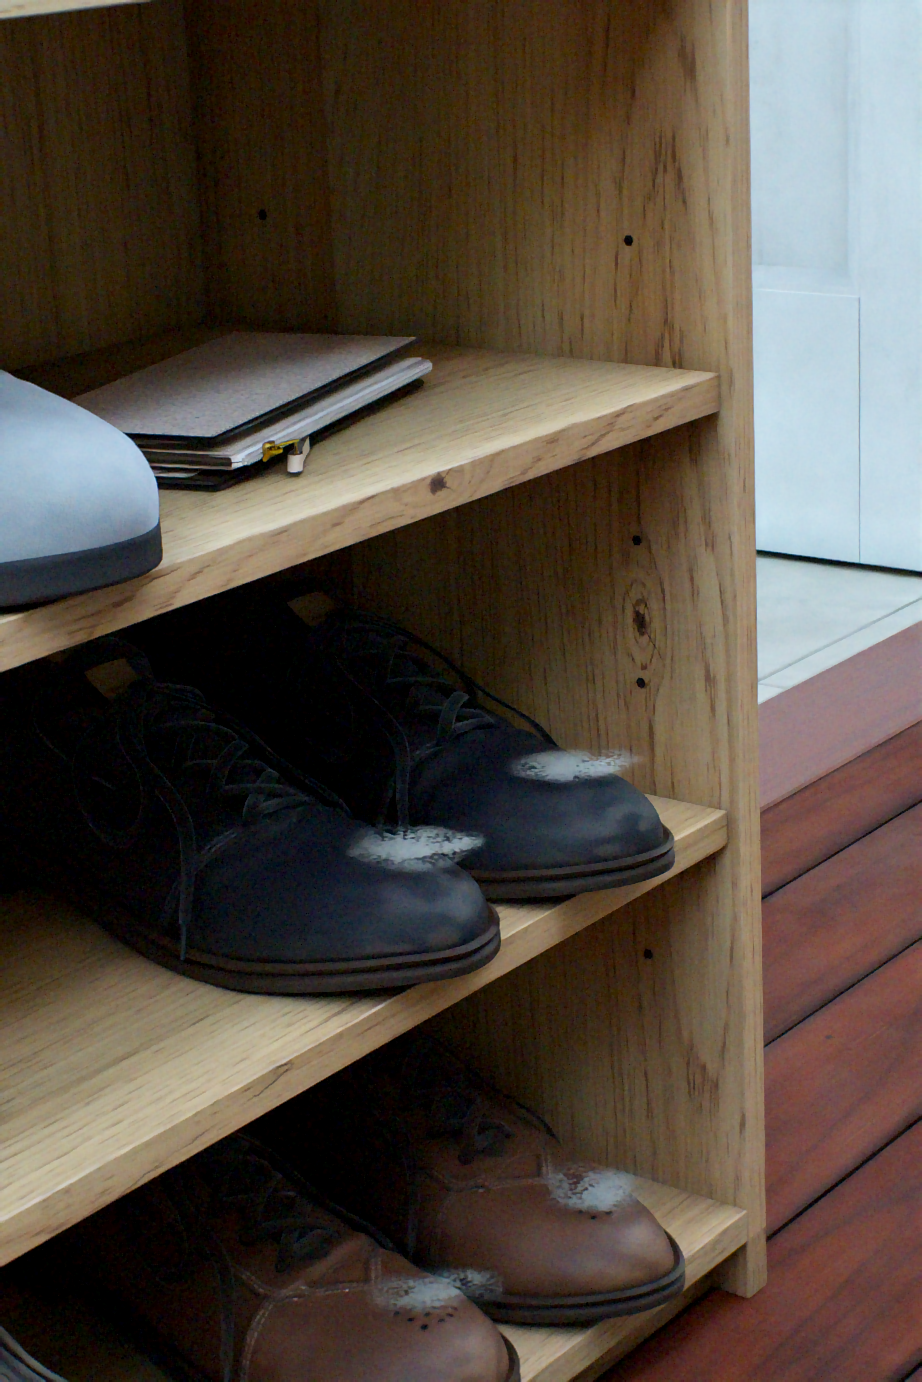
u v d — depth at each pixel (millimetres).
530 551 1225
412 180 1208
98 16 1222
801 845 1799
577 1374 1197
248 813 1065
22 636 847
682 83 1110
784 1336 1236
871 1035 1524
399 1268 1132
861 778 1913
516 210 1178
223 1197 1138
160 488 991
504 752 1142
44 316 1224
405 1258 1202
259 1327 1105
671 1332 1243
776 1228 1330
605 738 1228
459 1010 1329
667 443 1163
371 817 1152
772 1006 1567
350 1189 1238
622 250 1150
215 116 1268
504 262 1190
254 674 1191
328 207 1242
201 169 1283
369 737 1153
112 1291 1169
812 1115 1437
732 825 1197
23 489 838
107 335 1257
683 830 1175
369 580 1289
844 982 1594
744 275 1128
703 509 1161
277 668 1181
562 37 1140
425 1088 1229
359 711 1152
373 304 1241
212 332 1275
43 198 1213
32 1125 942
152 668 1233
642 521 1182
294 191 1252
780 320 2374
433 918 1016
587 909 1120
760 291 2378
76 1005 1034
